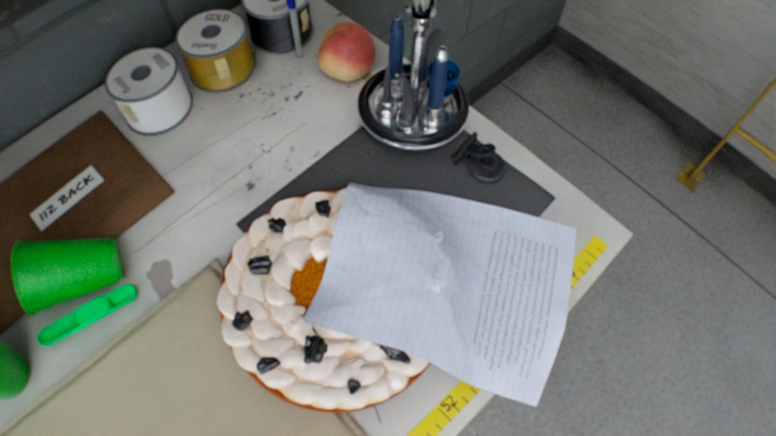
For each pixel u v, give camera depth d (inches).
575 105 73.64
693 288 58.86
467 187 24.05
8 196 23.45
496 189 24.00
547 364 20.34
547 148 69.44
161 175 24.36
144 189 23.71
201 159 24.85
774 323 56.31
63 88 26.59
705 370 53.63
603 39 72.30
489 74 70.68
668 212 64.41
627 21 67.16
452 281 20.20
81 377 18.92
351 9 40.44
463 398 19.22
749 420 50.48
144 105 23.79
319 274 20.41
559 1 71.19
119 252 21.57
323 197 22.03
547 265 22.09
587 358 54.66
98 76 27.85
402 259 20.08
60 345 19.93
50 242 19.60
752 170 64.97
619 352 54.95
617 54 72.02
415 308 19.09
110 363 19.27
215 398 18.73
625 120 72.40
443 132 23.08
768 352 54.45
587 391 52.79
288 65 28.18
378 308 19.07
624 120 72.40
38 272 18.55
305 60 28.38
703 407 51.48
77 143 25.14
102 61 27.40
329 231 21.19
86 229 22.56
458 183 24.15
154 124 25.07
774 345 54.87
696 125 68.34
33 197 23.43
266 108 26.54
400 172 24.44
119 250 21.69
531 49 75.61
